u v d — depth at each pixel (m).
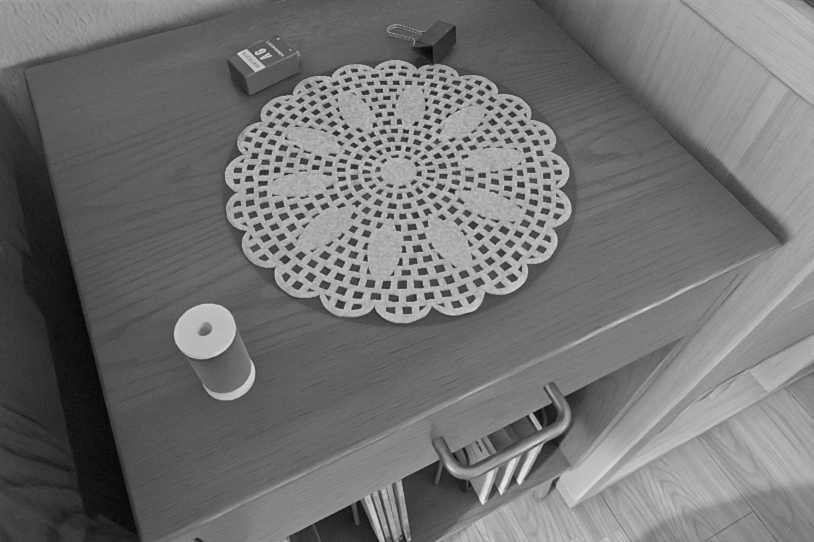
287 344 0.337
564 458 0.776
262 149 0.415
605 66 0.494
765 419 1.007
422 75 0.460
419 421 0.317
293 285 0.358
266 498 0.299
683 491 0.941
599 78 0.463
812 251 0.385
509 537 0.901
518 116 0.437
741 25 0.371
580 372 0.406
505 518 0.915
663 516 0.920
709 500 0.934
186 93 0.447
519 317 0.348
